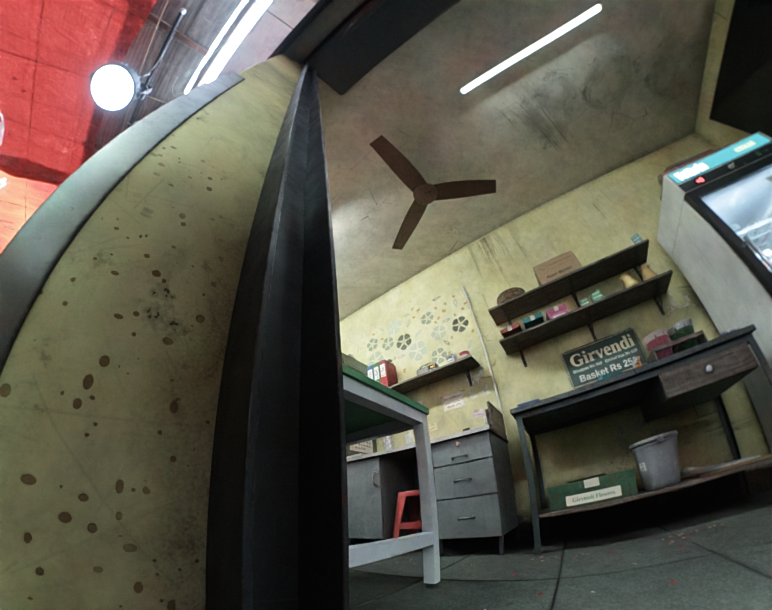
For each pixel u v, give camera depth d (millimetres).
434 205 2080
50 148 1088
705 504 666
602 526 1178
